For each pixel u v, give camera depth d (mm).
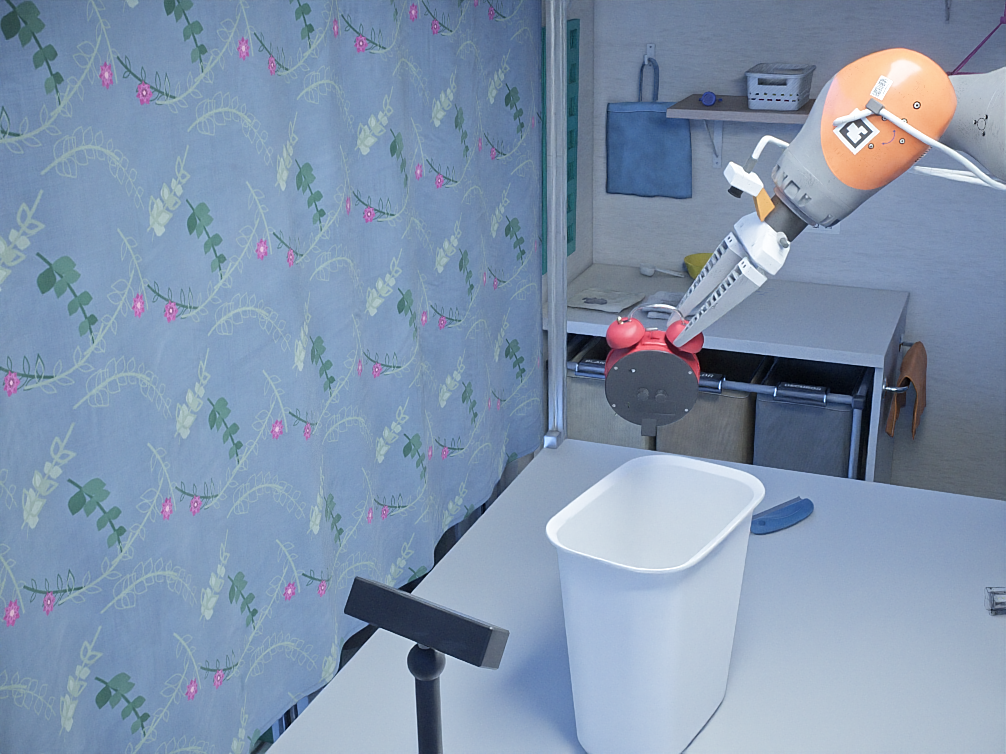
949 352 3155
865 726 1670
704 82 3163
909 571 2046
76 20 1183
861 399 2790
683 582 1465
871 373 2944
